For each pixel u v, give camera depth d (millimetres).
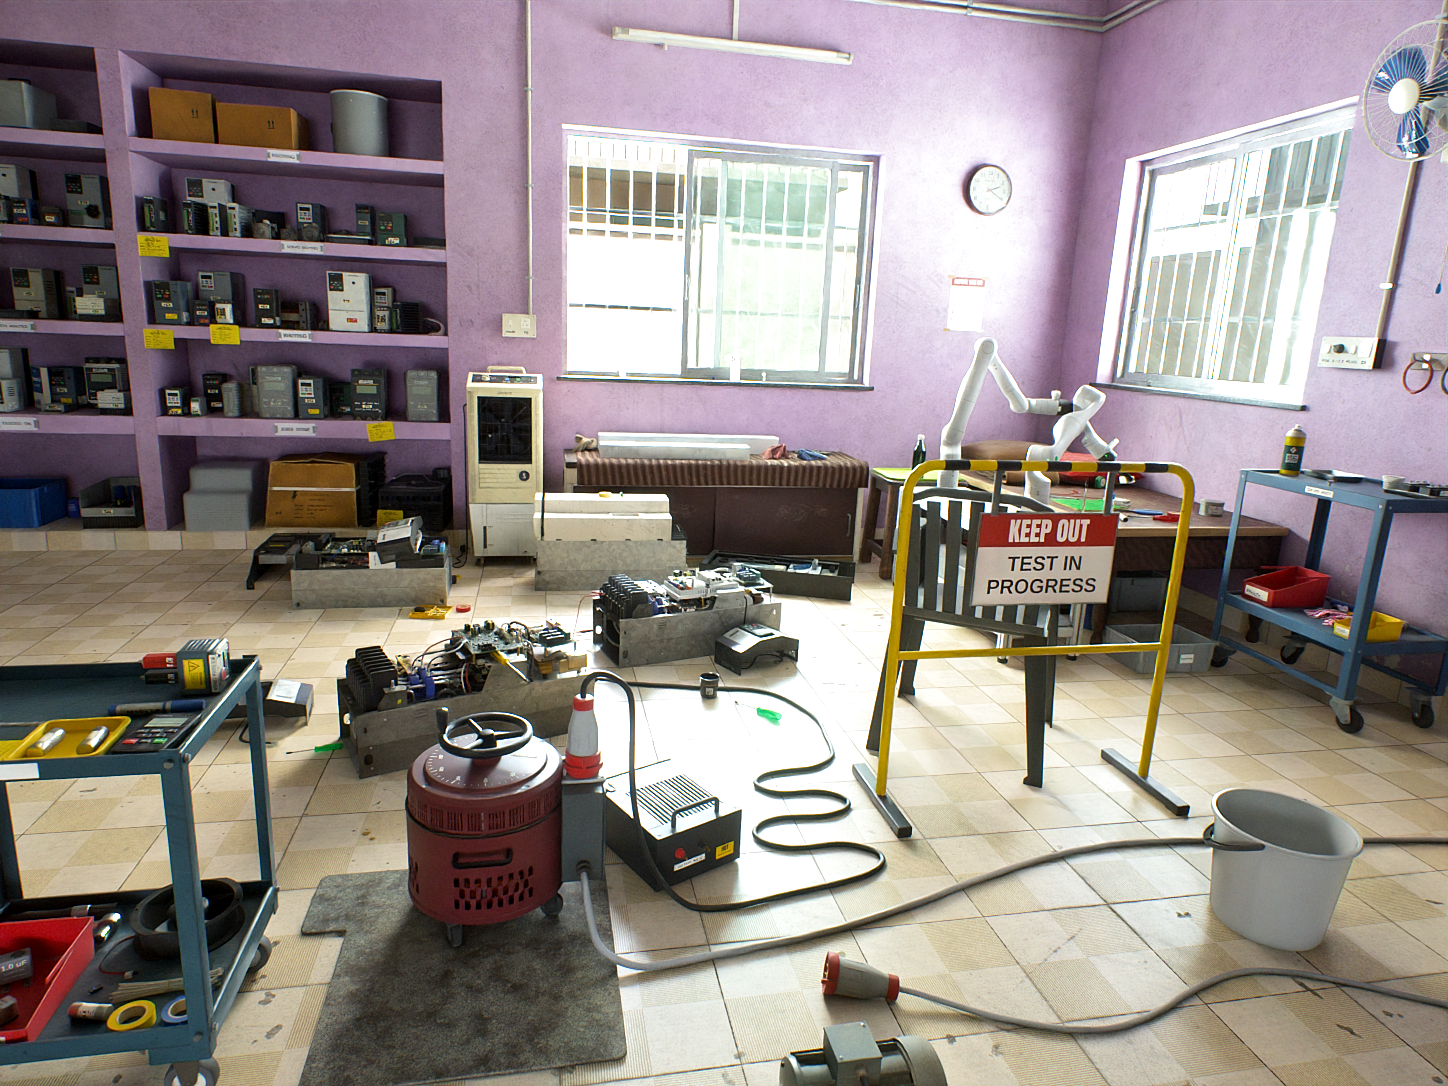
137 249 4216
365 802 2270
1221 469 4067
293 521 4687
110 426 4364
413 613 3709
